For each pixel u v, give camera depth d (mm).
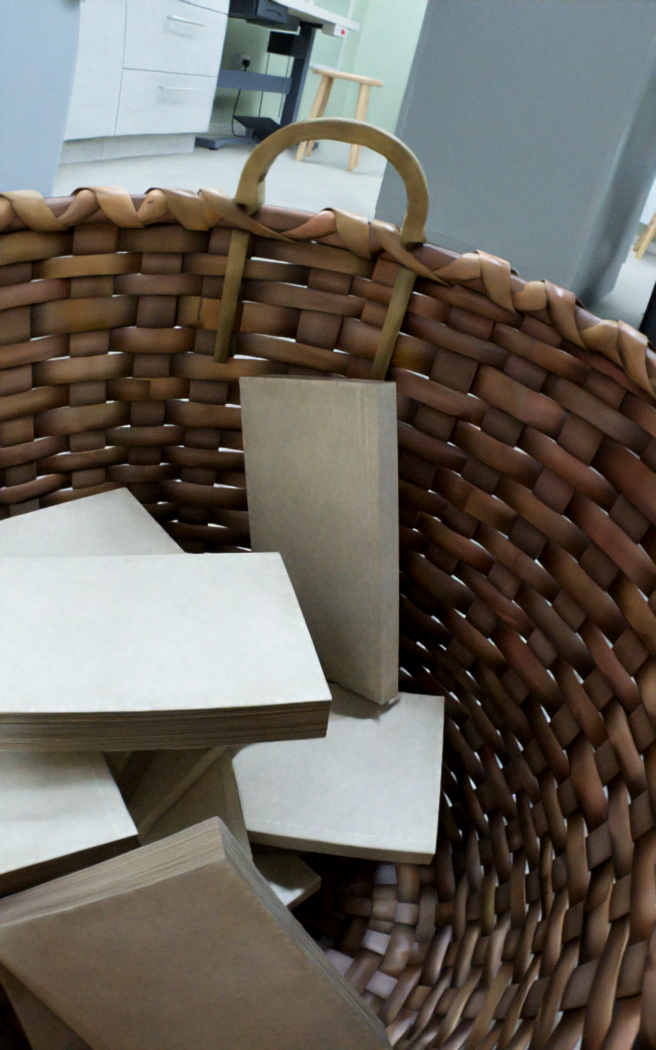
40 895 199
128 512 373
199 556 323
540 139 1149
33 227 300
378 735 367
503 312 343
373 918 361
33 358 352
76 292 345
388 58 3476
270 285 373
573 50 1022
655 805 258
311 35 2707
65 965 196
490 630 405
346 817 325
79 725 228
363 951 344
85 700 230
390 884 383
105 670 244
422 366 381
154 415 410
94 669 244
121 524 363
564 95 1072
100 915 191
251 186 319
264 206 338
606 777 307
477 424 378
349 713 379
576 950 253
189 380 403
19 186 1379
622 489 318
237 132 3211
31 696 226
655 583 304
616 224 1434
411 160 299
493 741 402
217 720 241
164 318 375
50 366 362
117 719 230
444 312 361
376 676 368
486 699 411
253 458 397
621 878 259
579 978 234
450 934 345
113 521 364
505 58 1094
